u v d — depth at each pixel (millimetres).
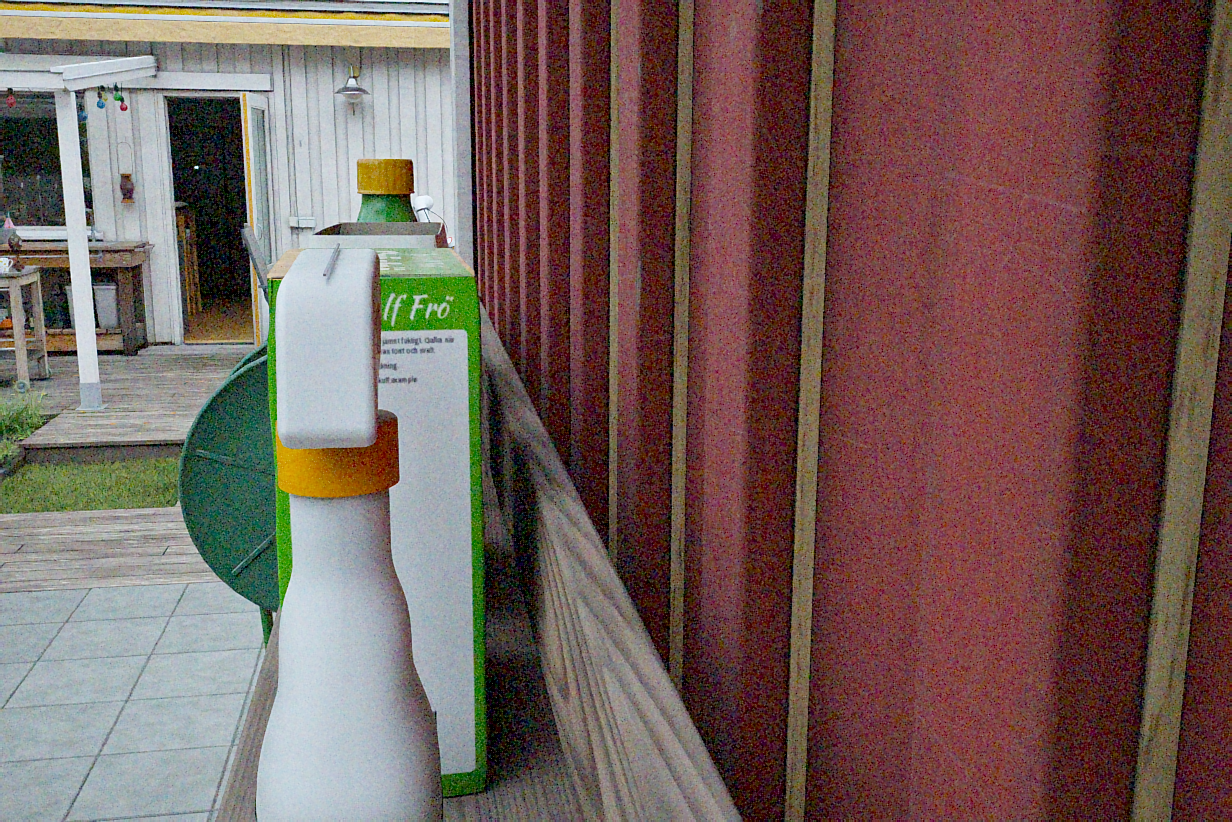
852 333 312
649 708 299
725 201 347
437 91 10582
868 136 297
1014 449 184
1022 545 182
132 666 3938
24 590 4627
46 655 4026
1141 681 179
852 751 321
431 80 10556
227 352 10290
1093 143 161
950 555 207
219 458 1500
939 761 214
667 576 517
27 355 8627
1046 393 174
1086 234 164
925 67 264
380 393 453
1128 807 183
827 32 317
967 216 197
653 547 513
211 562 1526
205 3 9959
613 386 666
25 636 4184
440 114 10624
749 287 328
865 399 304
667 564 516
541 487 500
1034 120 175
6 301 10376
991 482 191
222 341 10903
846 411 318
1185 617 178
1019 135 179
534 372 993
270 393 446
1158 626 177
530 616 531
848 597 320
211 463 1503
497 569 765
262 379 1492
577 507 471
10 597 4553
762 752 356
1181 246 166
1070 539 172
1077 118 164
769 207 324
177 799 3125
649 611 519
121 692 3747
